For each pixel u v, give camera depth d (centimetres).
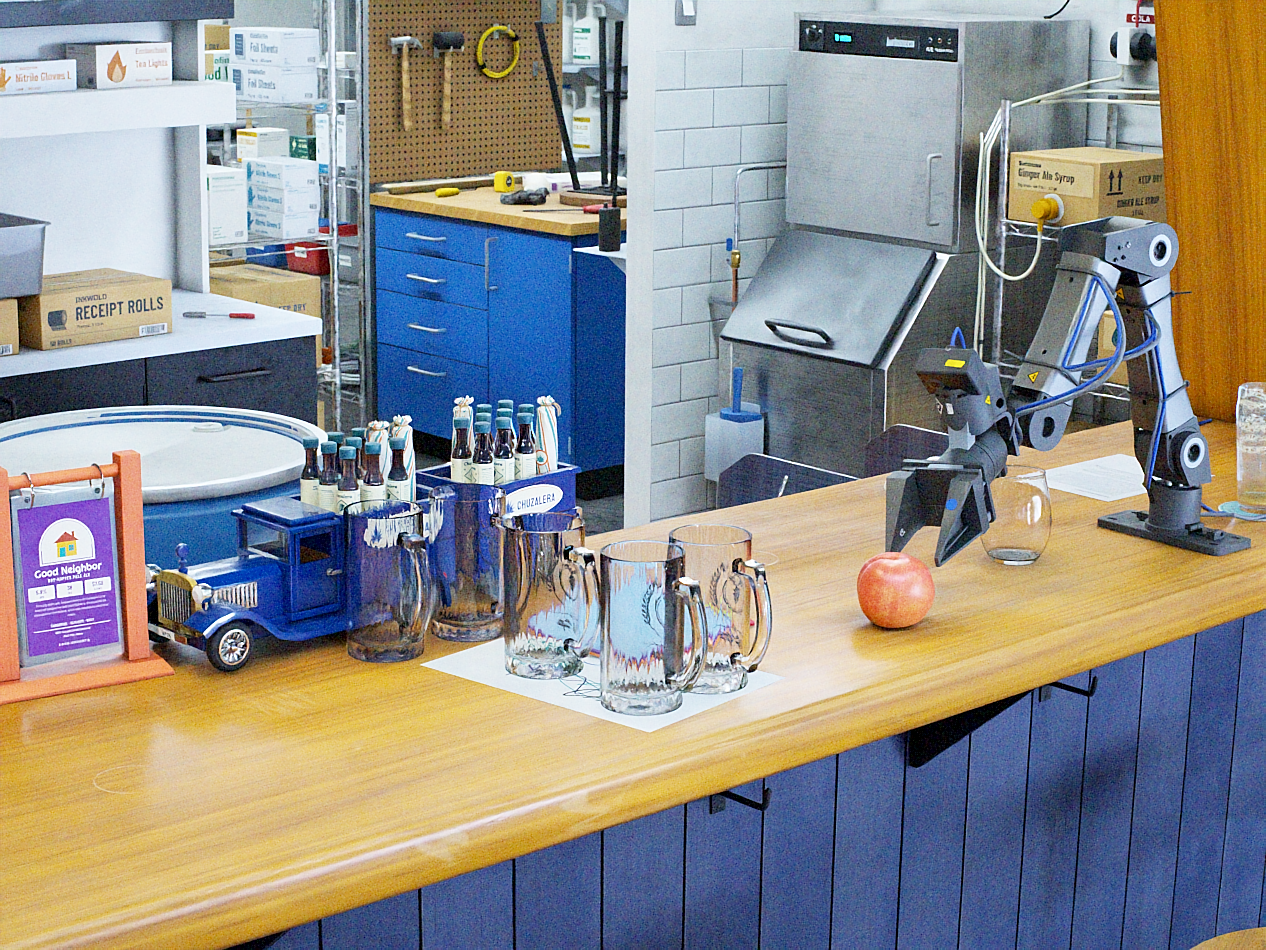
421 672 226.3
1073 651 243.6
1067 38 553.7
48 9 497.2
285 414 520.1
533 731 210.0
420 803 192.2
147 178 551.5
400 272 779.9
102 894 172.2
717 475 577.9
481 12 802.8
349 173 799.3
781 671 227.9
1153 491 278.0
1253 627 323.5
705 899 255.4
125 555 221.4
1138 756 309.2
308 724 210.9
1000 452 256.1
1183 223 341.4
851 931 273.9
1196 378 348.9
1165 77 335.2
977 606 250.3
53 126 503.4
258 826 186.5
